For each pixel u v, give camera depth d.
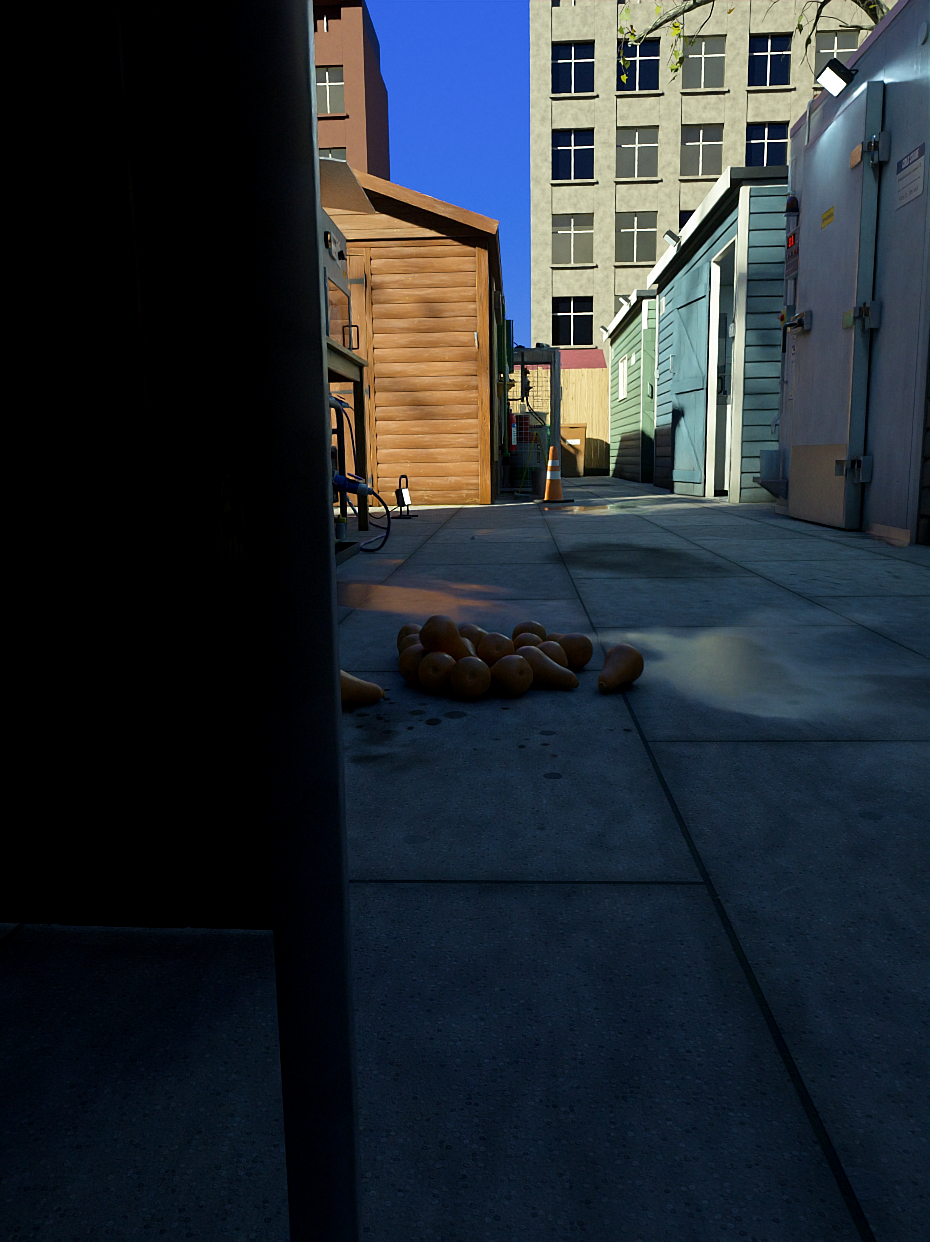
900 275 4.210
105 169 0.694
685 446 8.935
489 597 2.717
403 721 1.454
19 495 0.742
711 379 8.376
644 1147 0.552
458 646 1.650
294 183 0.123
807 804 1.084
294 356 0.127
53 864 0.796
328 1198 0.148
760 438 7.427
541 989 0.718
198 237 0.698
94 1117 0.586
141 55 0.679
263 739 0.138
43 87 0.688
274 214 0.123
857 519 4.694
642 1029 0.666
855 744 1.302
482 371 7.634
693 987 0.717
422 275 7.554
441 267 7.533
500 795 1.130
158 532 0.741
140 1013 0.695
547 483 8.090
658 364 11.421
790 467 5.921
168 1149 0.557
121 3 0.678
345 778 1.199
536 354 10.434
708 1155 0.545
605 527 5.245
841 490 4.736
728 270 10.356
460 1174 0.534
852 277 4.563
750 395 7.380
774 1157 0.543
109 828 0.785
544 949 0.776
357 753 1.300
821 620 2.257
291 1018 0.144
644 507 7.132
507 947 0.780
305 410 0.128
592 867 0.928
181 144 0.688
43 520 0.744
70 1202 0.519
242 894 0.787
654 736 1.354
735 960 0.754
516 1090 0.604
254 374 0.128
